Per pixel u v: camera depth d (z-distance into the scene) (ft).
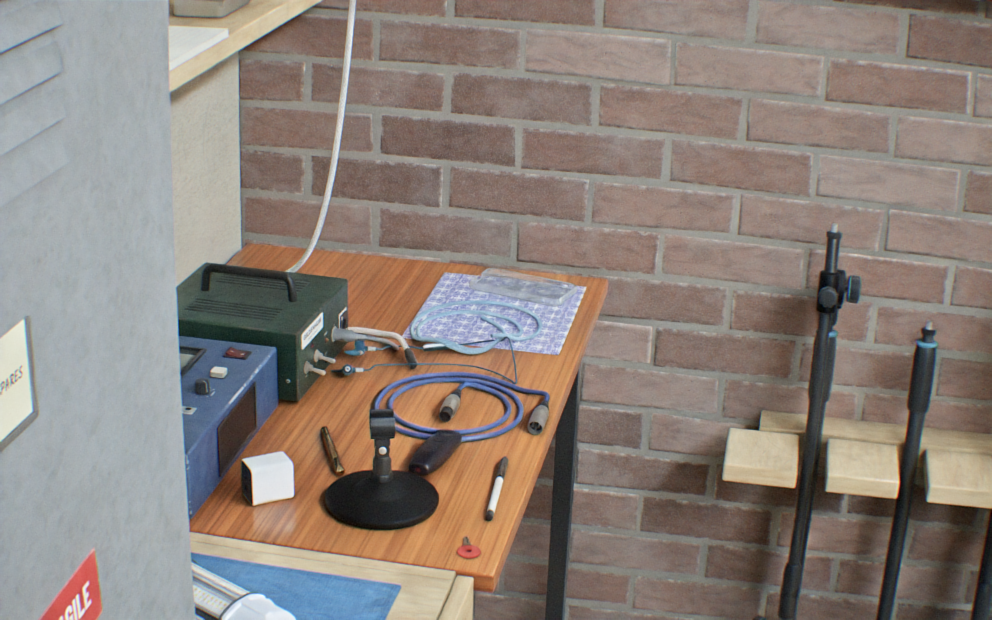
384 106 7.896
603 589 8.646
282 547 5.369
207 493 5.620
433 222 8.065
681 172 7.688
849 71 7.324
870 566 8.250
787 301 7.812
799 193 7.597
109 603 2.932
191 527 5.469
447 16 7.659
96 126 2.669
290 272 6.932
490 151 7.863
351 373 6.735
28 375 2.505
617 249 7.904
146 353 3.013
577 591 8.685
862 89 7.342
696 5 7.374
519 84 7.704
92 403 2.779
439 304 7.488
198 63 4.779
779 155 7.552
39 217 2.491
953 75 7.218
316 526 5.514
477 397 6.550
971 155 7.340
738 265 7.804
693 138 7.623
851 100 7.373
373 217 8.131
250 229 8.298
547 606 8.434
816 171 7.549
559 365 6.877
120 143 2.780
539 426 6.233
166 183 3.022
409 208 8.071
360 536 5.460
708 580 8.494
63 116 2.506
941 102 7.278
